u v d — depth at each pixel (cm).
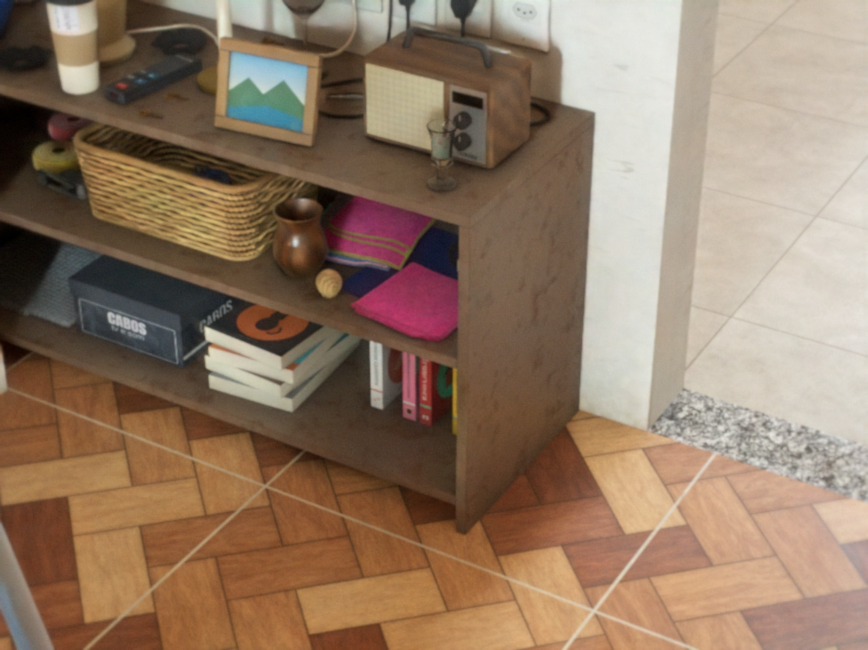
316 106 259.6
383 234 281.5
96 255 332.9
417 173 254.8
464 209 245.6
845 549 270.9
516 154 259.9
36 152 308.2
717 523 276.2
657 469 288.1
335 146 262.1
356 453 280.0
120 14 285.3
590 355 295.8
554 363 286.1
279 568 267.1
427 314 265.2
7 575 147.7
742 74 419.7
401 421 287.4
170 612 258.7
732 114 401.1
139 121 269.3
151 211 285.9
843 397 305.6
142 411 301.9
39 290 322.1
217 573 266.1
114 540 272.7
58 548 271.0
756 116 400.2
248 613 258.5
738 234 354.1
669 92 264.5
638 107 268.5
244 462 289.7
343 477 286.2
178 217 282.6
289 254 272.9
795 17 449.3
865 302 332.1
